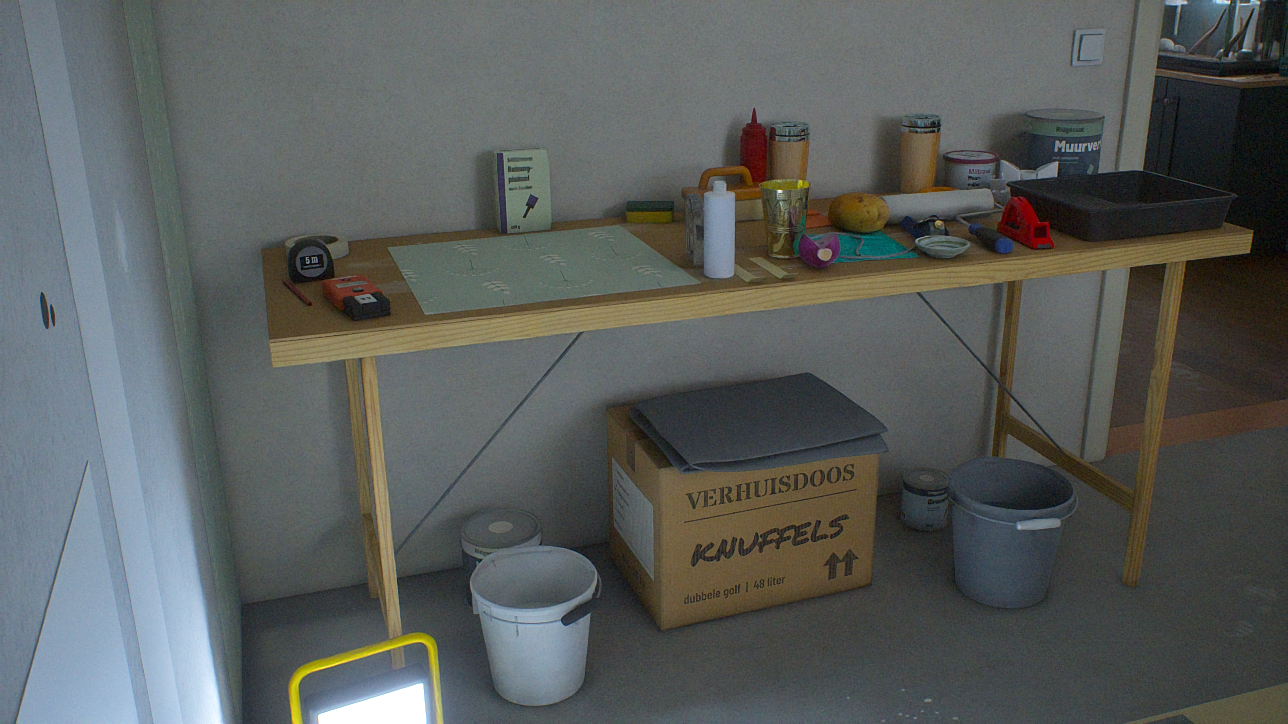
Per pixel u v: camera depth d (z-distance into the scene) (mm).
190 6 2082
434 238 2286
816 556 2427
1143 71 2724
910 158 2497
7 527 625
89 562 839
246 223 2229
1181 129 4929
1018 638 2310
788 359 2694
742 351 2651
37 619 666
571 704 2136
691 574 2333
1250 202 4793
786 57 2459
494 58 2274
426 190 2315
